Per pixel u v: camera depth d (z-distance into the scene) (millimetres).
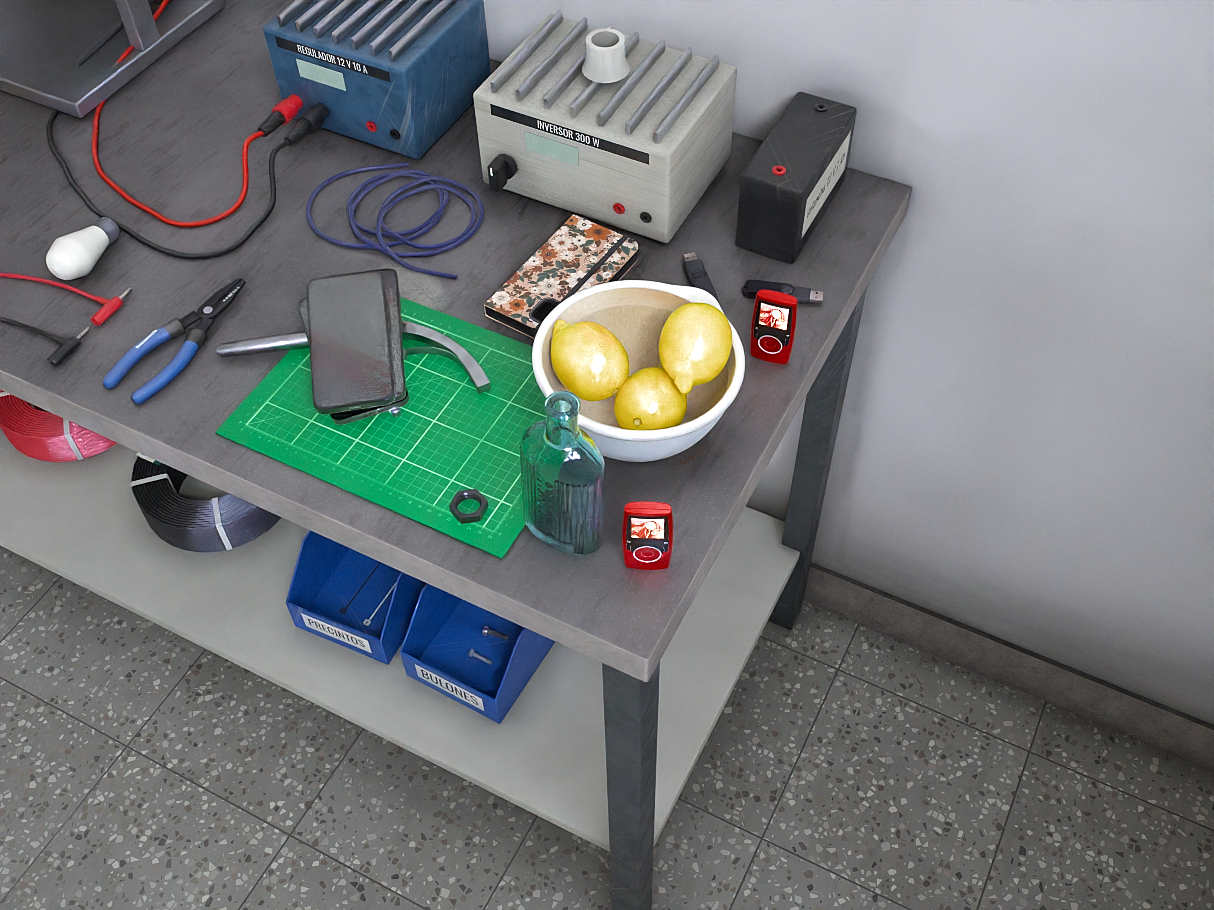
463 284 1231
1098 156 1192
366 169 1337
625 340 1129
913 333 1471
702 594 1741
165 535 1784
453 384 1145
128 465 1895
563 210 1297
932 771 1806
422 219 1291
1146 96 1127
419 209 1301
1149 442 1421
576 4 1354
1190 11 1055
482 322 1198
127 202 1314
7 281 1241
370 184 1320
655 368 1066
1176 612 1607
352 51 1273
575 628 989
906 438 1609
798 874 1716
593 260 1226
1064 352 1384
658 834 1535
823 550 1877
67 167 1344
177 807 1786
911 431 1595
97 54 1440
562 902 1696
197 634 1710
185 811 1782
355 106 1322
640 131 1186
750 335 1147
